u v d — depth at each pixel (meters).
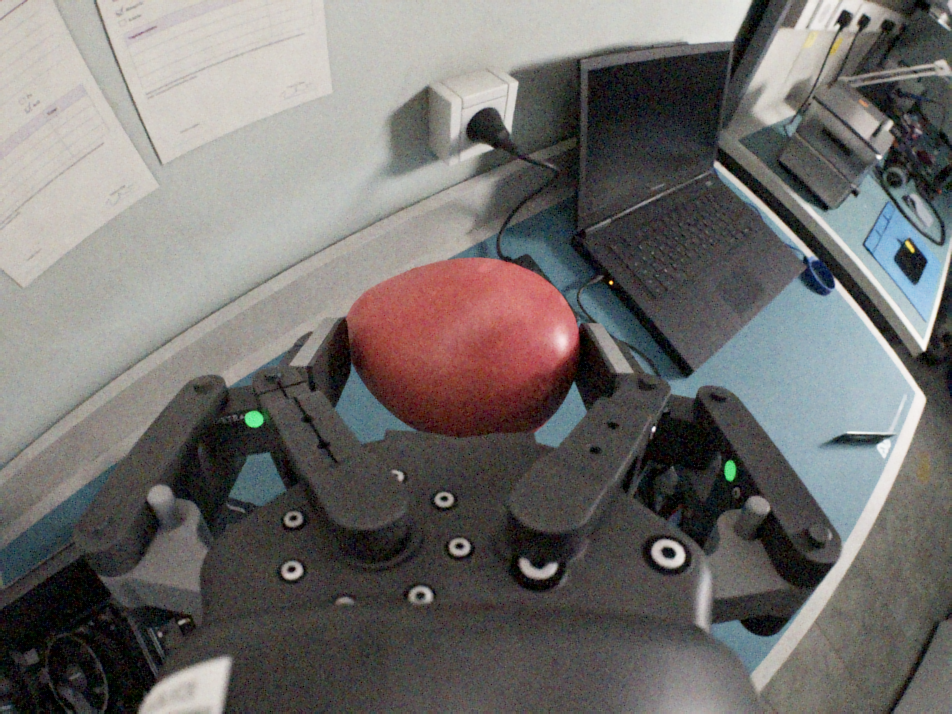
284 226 0.400
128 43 0.175
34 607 0.225
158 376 0.396
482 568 0.059
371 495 0.060
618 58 0.408
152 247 0.309
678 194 0.622
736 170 0.803
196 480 0.081
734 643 0.375
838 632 1.074
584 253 0.564
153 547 0.061
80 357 0.323
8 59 0.120
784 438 0.485
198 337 0.401
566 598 0.055
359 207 0.449
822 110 0.573
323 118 0.331
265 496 0.414
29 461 0.318
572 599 0.055
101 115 0.197
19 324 0.246
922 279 0.649
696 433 0.102
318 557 0.059
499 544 0.062
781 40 0.604
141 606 0.058
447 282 0.130
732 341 0.541
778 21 0.514
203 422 0.087
